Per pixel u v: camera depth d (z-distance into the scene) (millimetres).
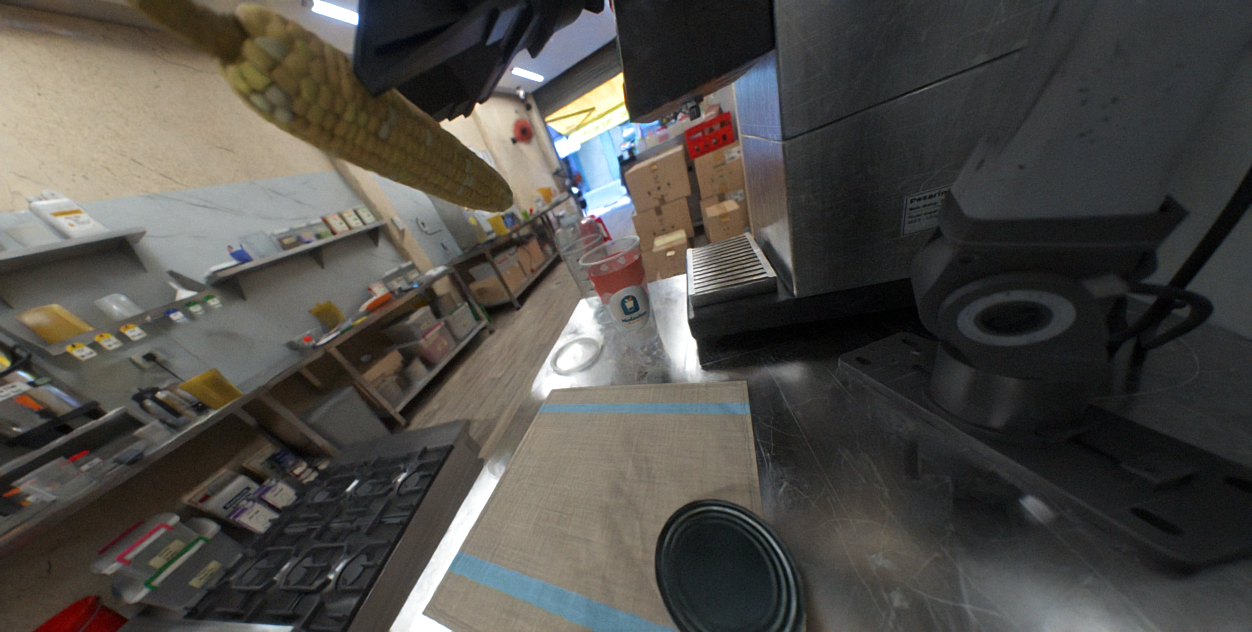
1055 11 128
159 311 1529
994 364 175
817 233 303
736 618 165
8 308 1322
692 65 258
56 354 1275
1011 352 168
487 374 2404
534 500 314
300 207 2359
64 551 1333
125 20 1731
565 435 377
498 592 252
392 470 1323
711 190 2105
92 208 1550
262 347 2019
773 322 368
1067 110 123
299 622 885
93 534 1398
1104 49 112
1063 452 184
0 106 1390
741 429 290
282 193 2273
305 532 1189
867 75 234
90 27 1649
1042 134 130
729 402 321
